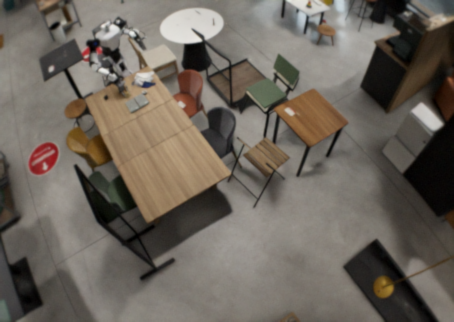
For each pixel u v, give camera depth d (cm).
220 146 343.0
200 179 291.2
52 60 349.8
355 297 303.4
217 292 311.3
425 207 351.9
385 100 418.8
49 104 445.6
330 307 299.7
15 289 233.4
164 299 307.1
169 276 319.6
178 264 326.3
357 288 308.2
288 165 384.6
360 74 465.8
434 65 403.1
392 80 385.9
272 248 334.2
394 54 362.0
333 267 321.5
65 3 611.7
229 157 391.1
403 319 280.1
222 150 340.6
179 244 337.4
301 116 327.6
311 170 380.8
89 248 333.2
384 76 395.5
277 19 537.1
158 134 317.1
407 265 316.9
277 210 356.0
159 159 302.3
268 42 501.4
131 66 478.4
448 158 287.5
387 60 374.1
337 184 370.9
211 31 401.0
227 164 386.2
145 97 342.7
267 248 334.4
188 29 404.8
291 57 482.3
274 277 318.4
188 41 390.9
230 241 338.9
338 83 454.3
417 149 333.7
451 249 321.3
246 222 349.5
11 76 491.7
